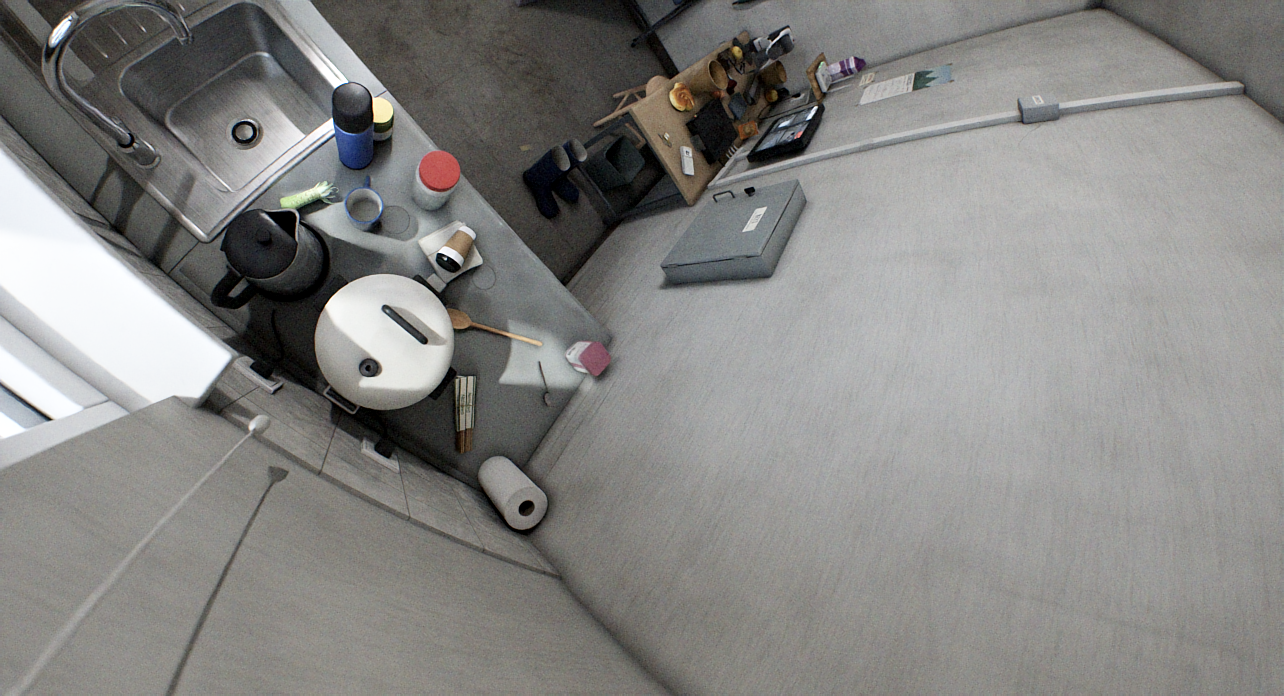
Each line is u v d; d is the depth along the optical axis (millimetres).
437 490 658
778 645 389
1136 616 185
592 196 2044
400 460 659
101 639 59
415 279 651
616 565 611
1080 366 364
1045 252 492
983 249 584
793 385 665
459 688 218
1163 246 344
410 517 457
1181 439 233
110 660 57
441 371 632
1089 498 279
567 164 1558
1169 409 257
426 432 792
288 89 587
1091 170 506
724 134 1652
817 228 950
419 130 715
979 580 309
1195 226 314
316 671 144
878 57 1615
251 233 386
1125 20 672
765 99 2021
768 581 457
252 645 125
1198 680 118
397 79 1233
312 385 608
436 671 221
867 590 378
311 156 561
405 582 312
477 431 886
